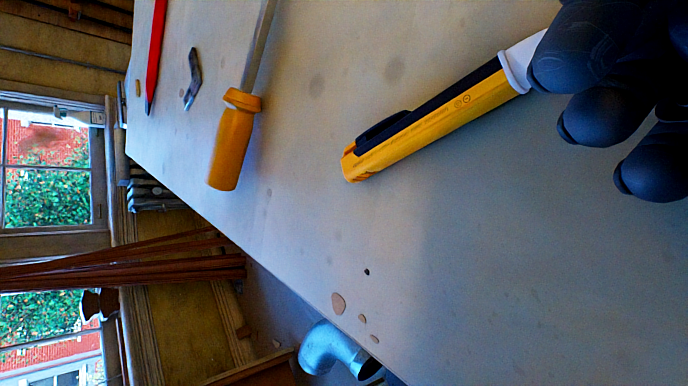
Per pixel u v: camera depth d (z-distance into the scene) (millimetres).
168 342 1886
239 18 362
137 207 2094
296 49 283
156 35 566
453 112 158
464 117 158
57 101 2162
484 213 164
